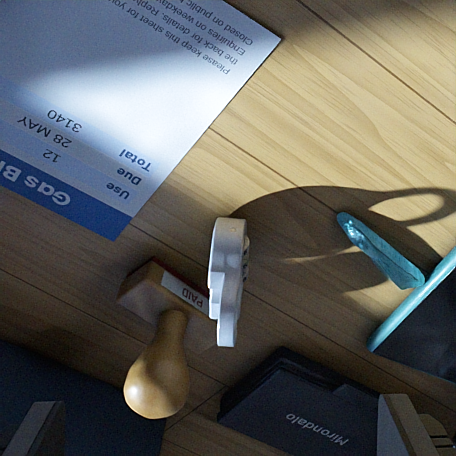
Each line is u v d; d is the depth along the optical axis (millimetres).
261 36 274
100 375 402
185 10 269
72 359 395
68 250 346
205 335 351
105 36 277
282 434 399
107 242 342
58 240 342
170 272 348
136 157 311
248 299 362
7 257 350
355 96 290
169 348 318
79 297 365
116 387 403
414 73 283
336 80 286
